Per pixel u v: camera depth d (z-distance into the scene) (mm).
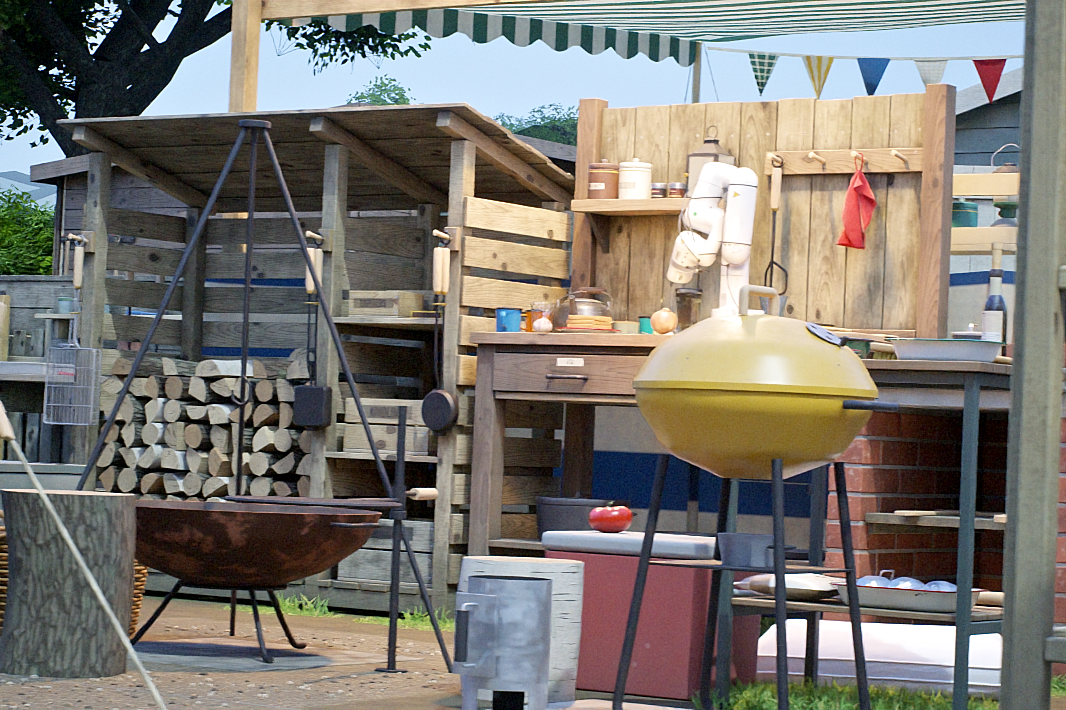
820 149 8148
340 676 6248
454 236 8214
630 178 8372
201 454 8836
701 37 11447
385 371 8759
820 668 6377
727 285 7876
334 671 6372
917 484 7390
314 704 5578
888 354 5906
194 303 9478
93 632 5946
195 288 9481
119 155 9159
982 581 7714
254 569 6504
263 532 6409
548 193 8618
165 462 8897
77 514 5927
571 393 8122
